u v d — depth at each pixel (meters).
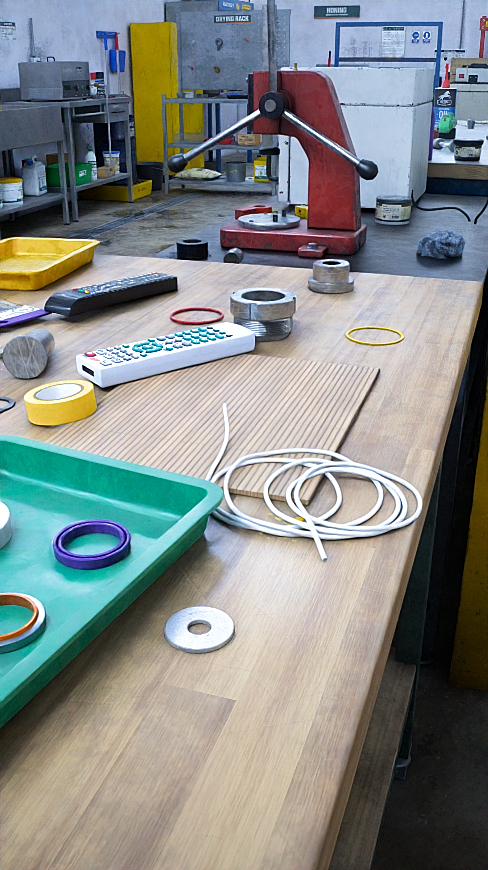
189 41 7.674
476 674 1.614
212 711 0.386
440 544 1.576
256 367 0.808
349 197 1.573
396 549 0.515
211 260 1.541
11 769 0.353
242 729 0.376
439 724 1.547
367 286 1.117
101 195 7.537
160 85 8.219
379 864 1.270
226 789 0.344
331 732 0.373
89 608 0.410
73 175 6.361
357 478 0.603
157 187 8.094
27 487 0.583
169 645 0.431
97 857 0.313
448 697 1.614
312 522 0.526
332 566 0.498
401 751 1.433
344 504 0.568
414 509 0.561
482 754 1.476
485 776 1.429
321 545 0.509
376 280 1.148
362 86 1.912
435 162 2.358
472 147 2.378
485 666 1.600
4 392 0.763
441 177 2.370
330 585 0.480
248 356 0.838
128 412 0.706
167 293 1.087
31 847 0.317
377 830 1.054
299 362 0.821
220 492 0.521
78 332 0.932
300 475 0.597
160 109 8.317
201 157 9.143
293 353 0.861
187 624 0.442
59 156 6.172
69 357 0.853
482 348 2.397
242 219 1.657
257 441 0.651
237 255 1.466
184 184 8.234
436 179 2.408
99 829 0.325
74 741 0.369
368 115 1.933
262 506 0.566
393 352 0.863
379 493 0.576
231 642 0.433
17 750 0.363
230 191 8.008
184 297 1.068
